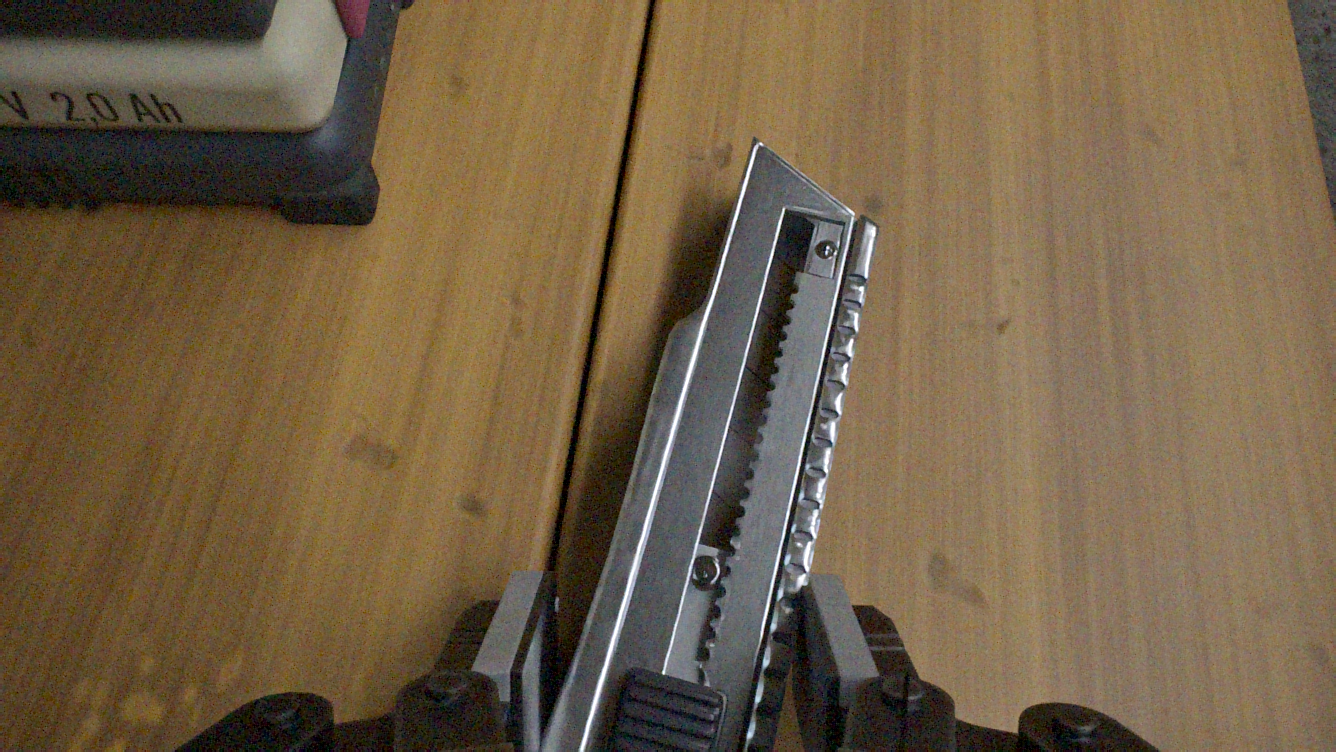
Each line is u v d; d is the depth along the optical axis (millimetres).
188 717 170
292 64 180
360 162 207
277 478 189
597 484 189
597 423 194
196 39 179
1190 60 237
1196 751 168
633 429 194
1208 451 192
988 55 238
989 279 210
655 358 201
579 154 224
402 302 206
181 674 173
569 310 206
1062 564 182
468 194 219
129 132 196
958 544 184
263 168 199
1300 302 208
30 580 180
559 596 180
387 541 184
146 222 215
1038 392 198
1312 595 180
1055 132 227
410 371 199
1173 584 181
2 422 194
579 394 204
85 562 181
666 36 240
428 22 241
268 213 216
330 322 204
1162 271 211
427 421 194
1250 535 185
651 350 202
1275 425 195
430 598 179
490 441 193
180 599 179
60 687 172
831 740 131
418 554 183
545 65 236
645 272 210
